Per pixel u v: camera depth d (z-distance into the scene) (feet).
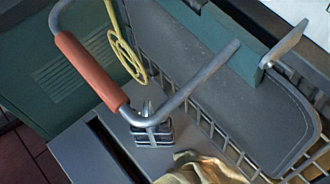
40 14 2.597
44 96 3.338
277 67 1.380
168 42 2.176
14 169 6.418
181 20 1.612
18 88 3.008
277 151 1.867
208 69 1.233
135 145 3.658
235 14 1.430
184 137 3.651
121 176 3.520
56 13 1.512
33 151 6.550
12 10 2.373
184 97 1.236
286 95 1.409
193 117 3.180
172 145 3.571
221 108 2.160
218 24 1.283
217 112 2.276
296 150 1.666
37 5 2.486
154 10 2.015
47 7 2.595
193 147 3.593
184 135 3.661
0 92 2.893
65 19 2.807
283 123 1.594
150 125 1.240
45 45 2.862
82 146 3.704
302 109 1.377
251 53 1.222
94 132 3.808
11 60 2.724
